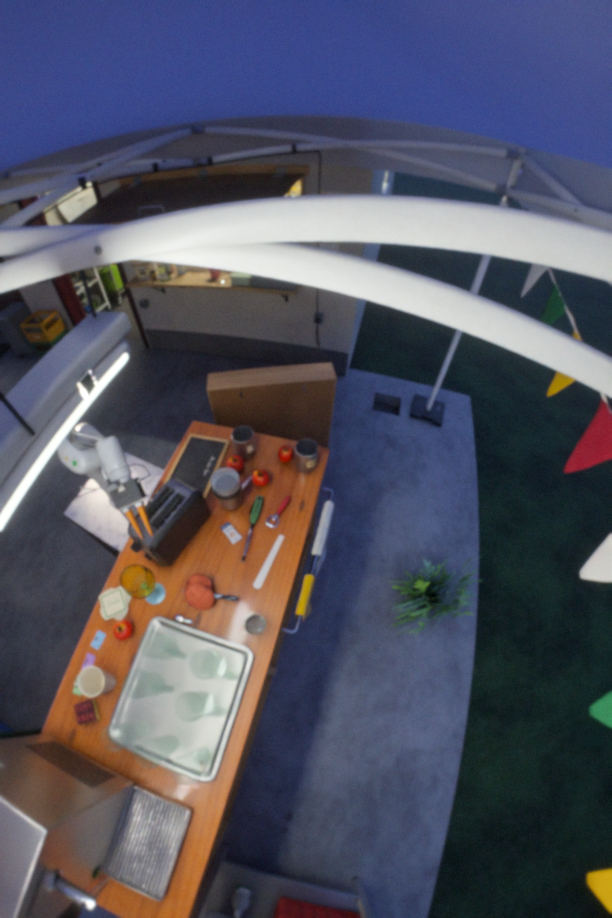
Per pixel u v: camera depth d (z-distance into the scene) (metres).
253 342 3.052
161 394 3.001
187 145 1.532
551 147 0.804
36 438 0.327
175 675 0.926
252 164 1.732
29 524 2.238
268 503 1.270
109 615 1.013
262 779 1.415
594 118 0.367
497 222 0.207
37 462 0.329
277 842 1.223
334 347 2.882
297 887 0.979
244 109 1.226
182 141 1.514
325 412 2.239
